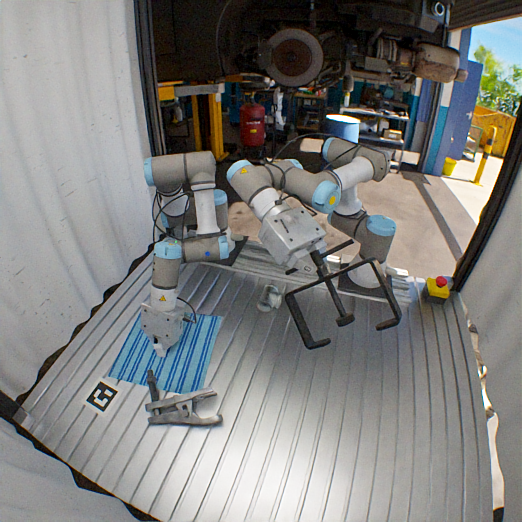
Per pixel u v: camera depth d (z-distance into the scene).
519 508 0.267
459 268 0.815
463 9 1.966
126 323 0.761
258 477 0.452
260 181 0.525
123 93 0.726
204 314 0.796
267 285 0.830
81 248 0.718
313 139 5.105
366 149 0.602
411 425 0.514
